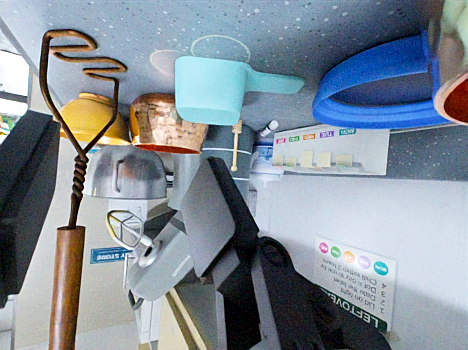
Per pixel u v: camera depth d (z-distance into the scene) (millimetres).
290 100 324
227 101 232
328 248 585
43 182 53
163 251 617
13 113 1645
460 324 365
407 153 425
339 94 281
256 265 58
